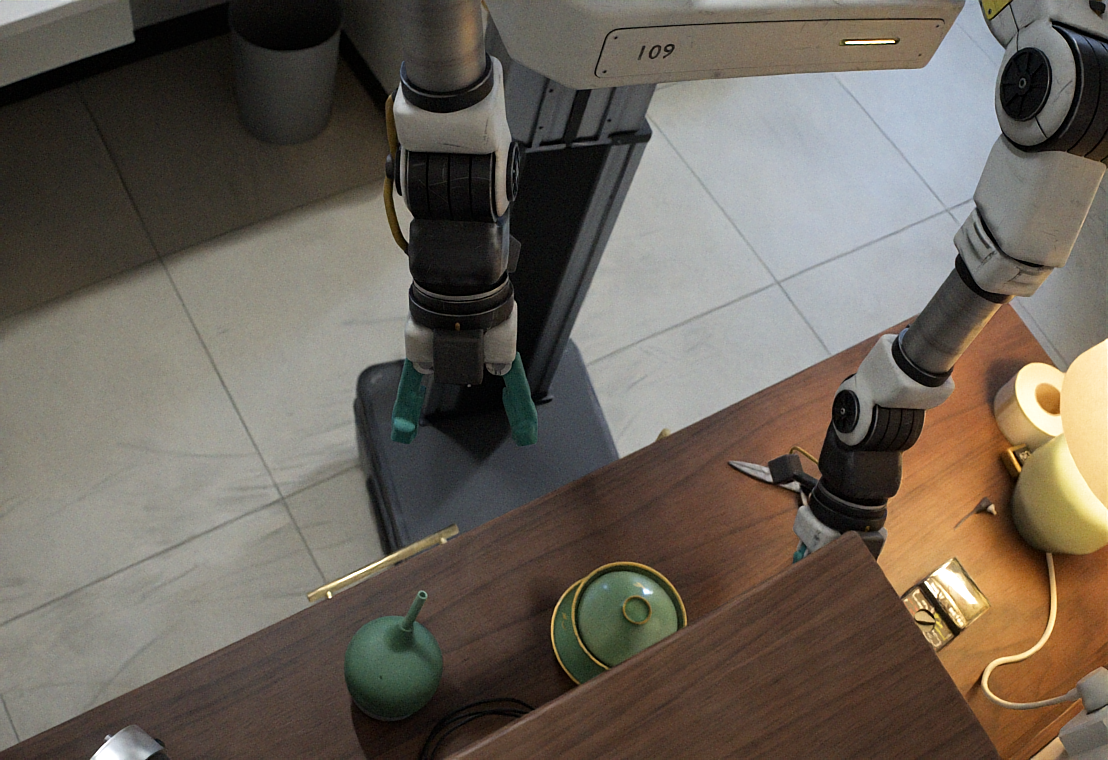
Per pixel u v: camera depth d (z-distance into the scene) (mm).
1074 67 614
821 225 2465
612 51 757
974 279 732
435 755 936
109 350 2065
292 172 2309
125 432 1998
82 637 1824
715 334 2282
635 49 761
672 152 2491
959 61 2837
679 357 2243
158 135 2306
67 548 1887
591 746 456
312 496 1997
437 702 957
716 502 1081
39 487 1927
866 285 2408
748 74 822
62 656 1805
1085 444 923
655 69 788
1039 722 1018
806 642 491
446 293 749
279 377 2092
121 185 2235
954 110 2736
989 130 2727
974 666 1044
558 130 1232
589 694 466
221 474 1990
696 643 483
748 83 2639
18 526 1890
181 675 934
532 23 755
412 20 546
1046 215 678
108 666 1810
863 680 486
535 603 1009
